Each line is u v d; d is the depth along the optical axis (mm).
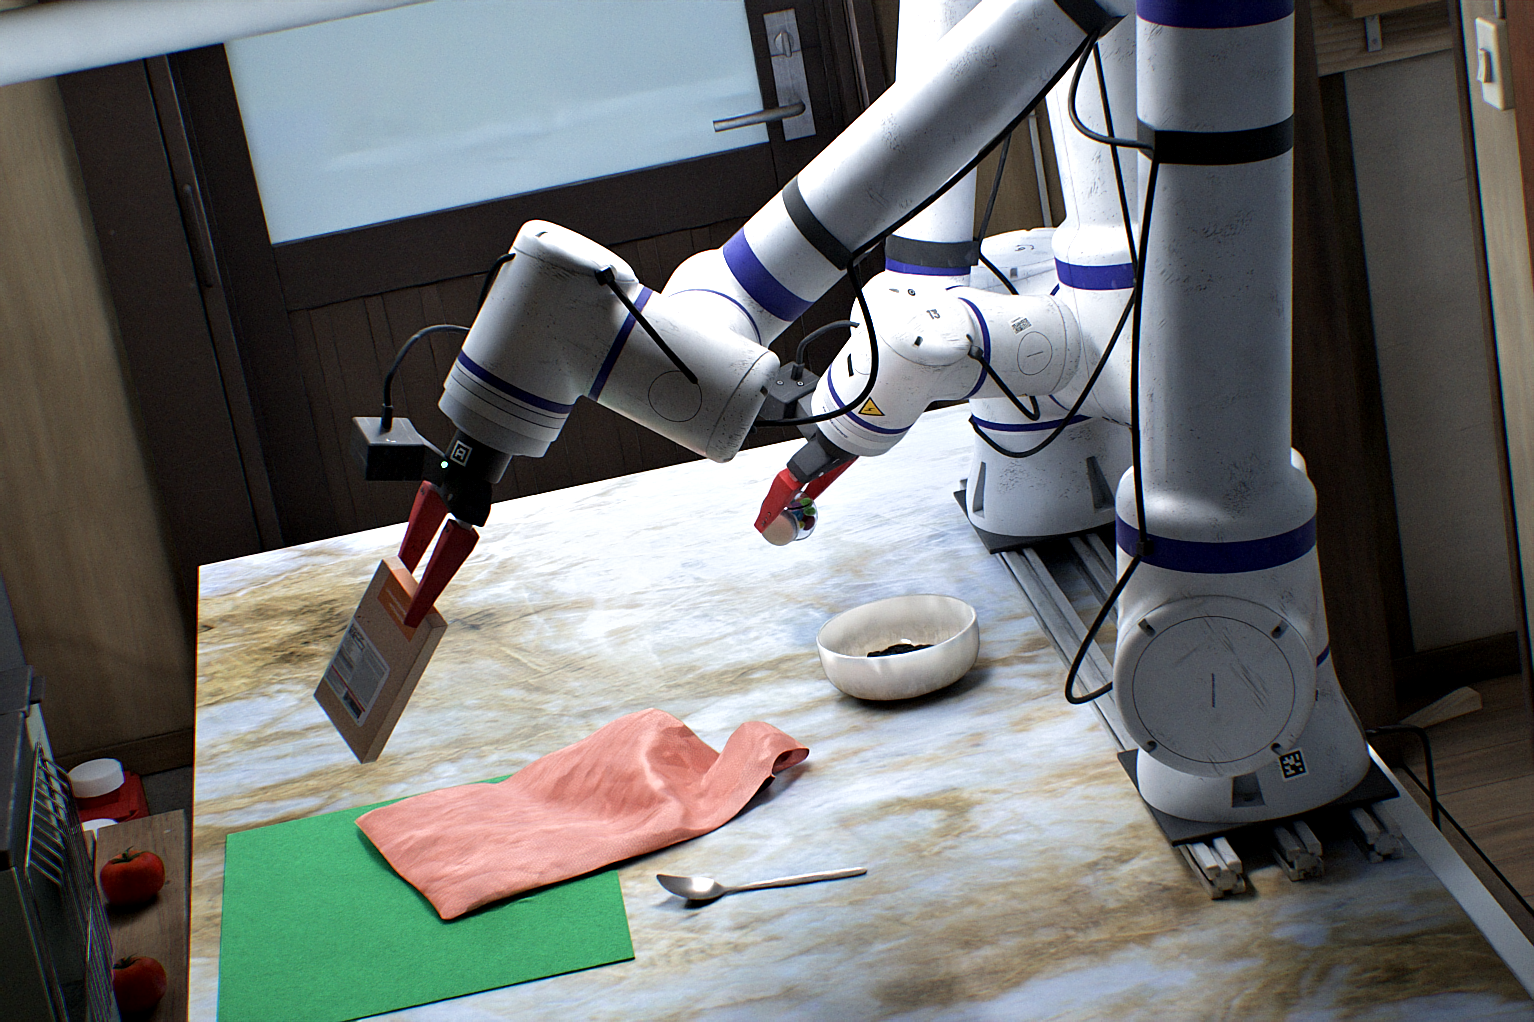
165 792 5009
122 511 4873
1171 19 2638
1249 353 2720
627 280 2825
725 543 3986
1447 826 4853
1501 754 5044
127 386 4821
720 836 3258
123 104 4657
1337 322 4835
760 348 2843
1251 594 2764
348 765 3569
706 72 4905
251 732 3697
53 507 4856
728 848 3231
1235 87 2644
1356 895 2940
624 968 3042
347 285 4899
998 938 2976
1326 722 3032
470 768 3508
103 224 4701
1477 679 5288
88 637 4920
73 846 3536
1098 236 3505
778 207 2908
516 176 4906
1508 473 3907
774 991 2955
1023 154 4930
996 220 4953
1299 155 4752
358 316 4926
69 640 4917
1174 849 3076
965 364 3423
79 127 4657
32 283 4757
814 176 2892
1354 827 3029
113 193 4691
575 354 2811
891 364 3391
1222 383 2725
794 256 2899
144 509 4878
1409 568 5222
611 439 5042
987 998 2881
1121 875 3046
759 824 3268
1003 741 3349
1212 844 3013
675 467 4264
